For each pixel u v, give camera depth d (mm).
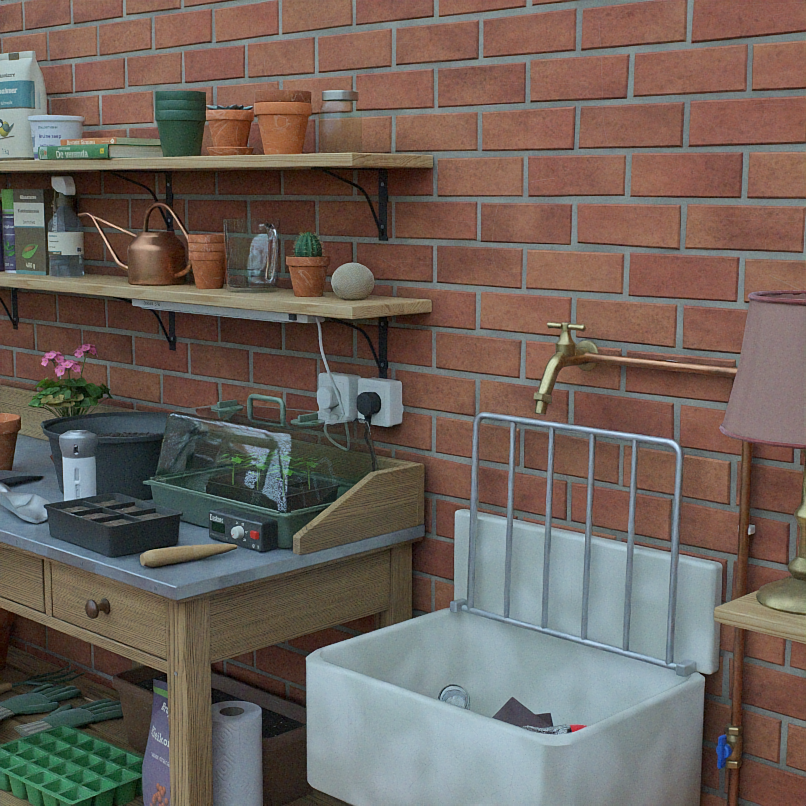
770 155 1949
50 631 3431
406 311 2383
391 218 2476
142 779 2461
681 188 2055
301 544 2262
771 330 1736
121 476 2625
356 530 2351
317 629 2348
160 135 2692
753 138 1964
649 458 2145
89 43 3053
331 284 2598
